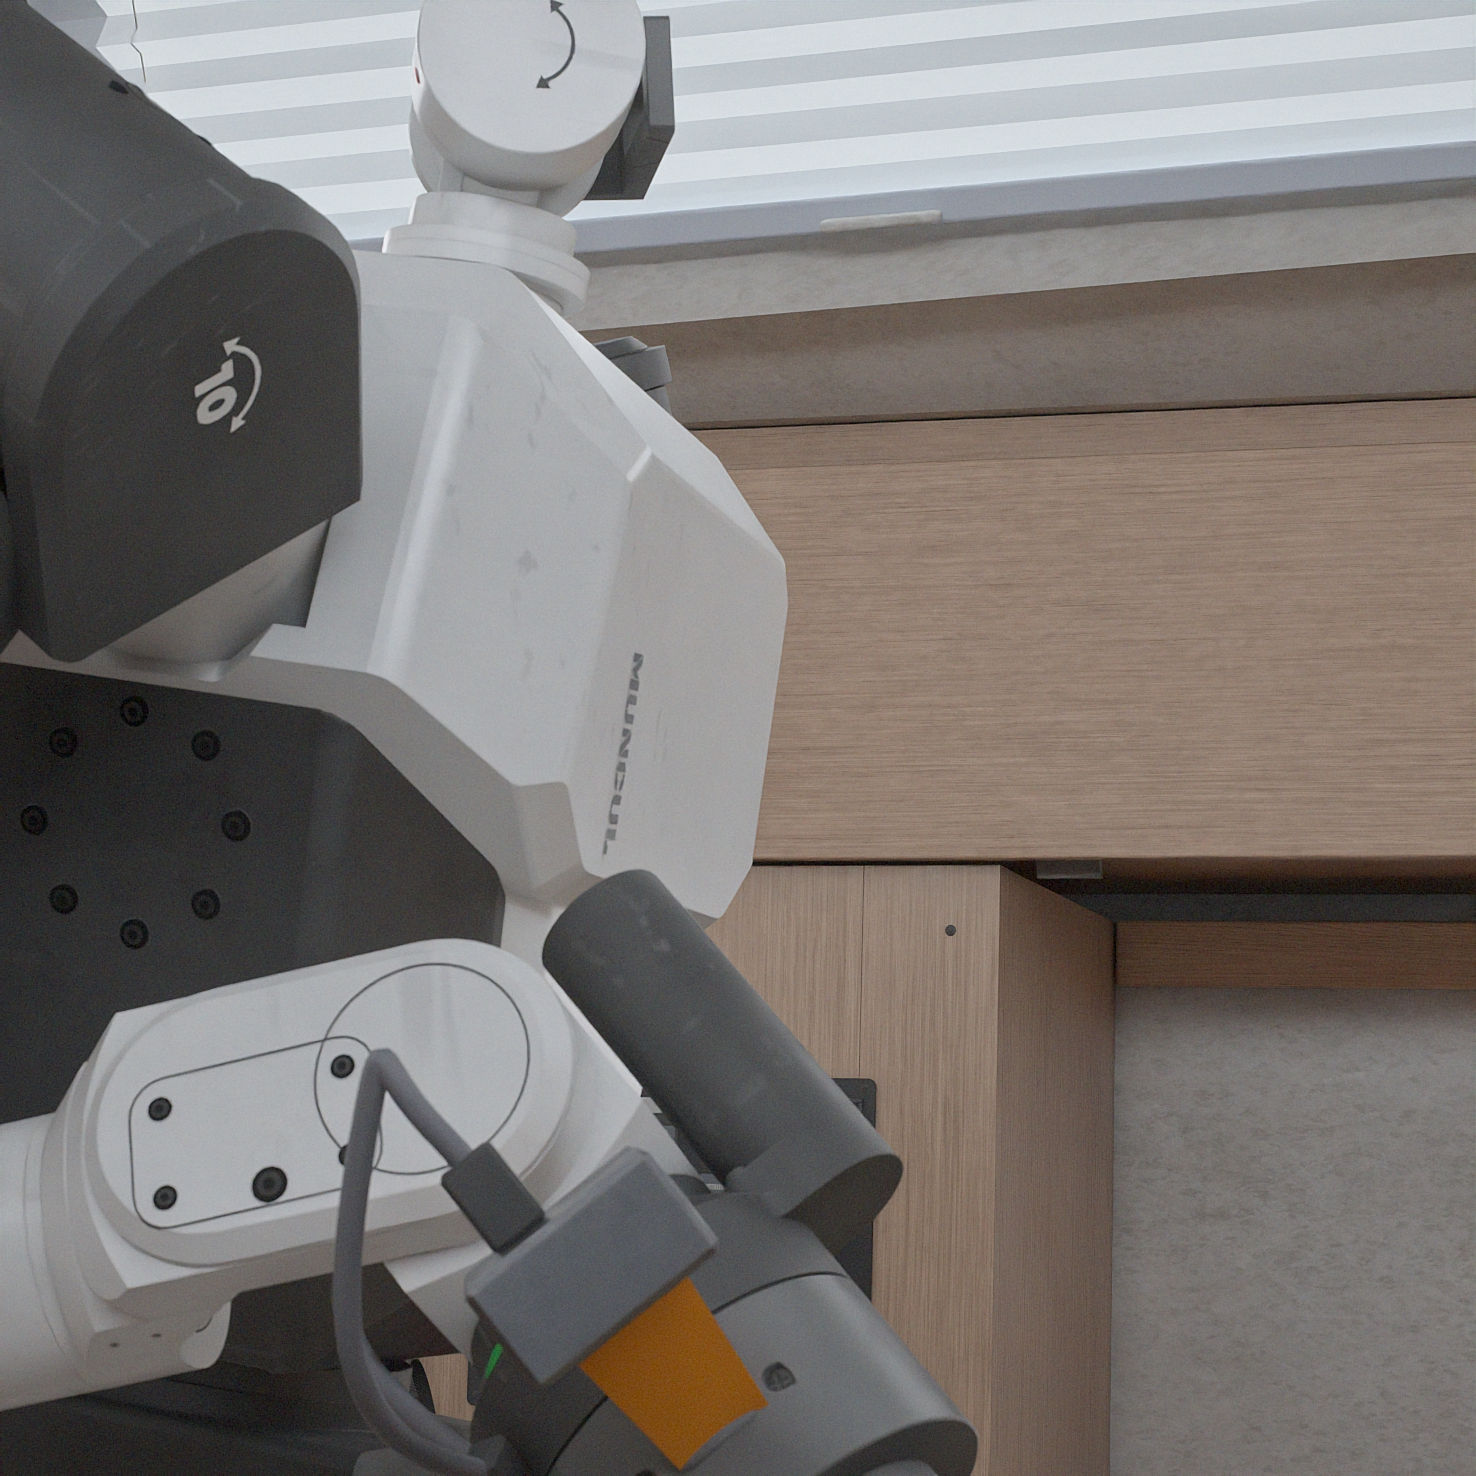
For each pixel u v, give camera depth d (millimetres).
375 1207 691
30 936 879
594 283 1959
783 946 2018
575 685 864
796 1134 718
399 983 712
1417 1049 2293
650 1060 740
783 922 2020
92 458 741
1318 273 1857
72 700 872
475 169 976
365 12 1940
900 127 1859
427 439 851
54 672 873
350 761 855
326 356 781
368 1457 896
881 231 1898
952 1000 1983
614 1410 672
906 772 1993
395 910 866
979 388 2008
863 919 2006
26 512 749
